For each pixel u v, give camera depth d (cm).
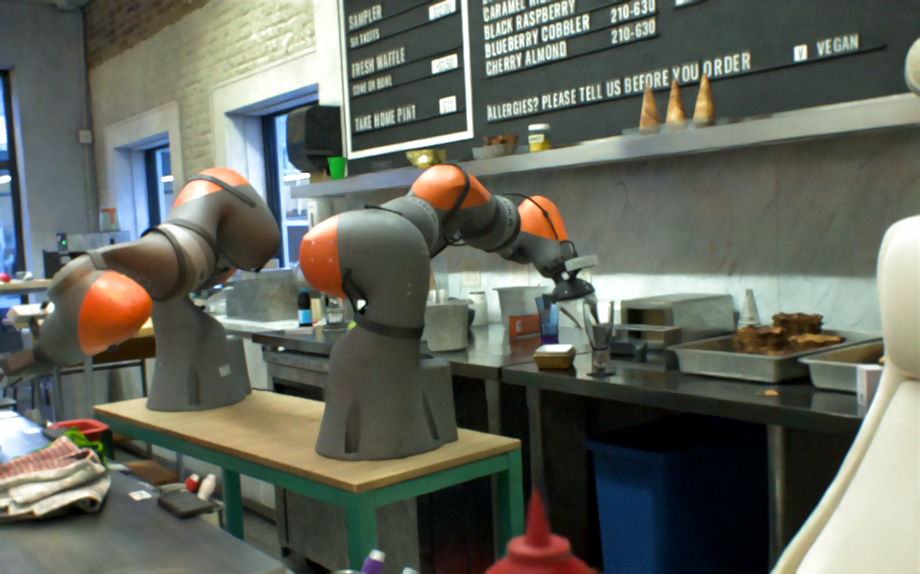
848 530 145.3
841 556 145.2
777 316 239.9
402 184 359.5
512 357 265.4
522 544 52.8
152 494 145.2
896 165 234.1
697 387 204.5
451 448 169.7
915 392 139.7
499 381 256.4
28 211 791.6
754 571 244.0
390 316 165.2
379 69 418.6
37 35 791.1
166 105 668.7
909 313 131.8
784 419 179.9
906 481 136.5
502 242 222.2
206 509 133.8
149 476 413.7
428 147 394.8
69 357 162.5
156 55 682.1
